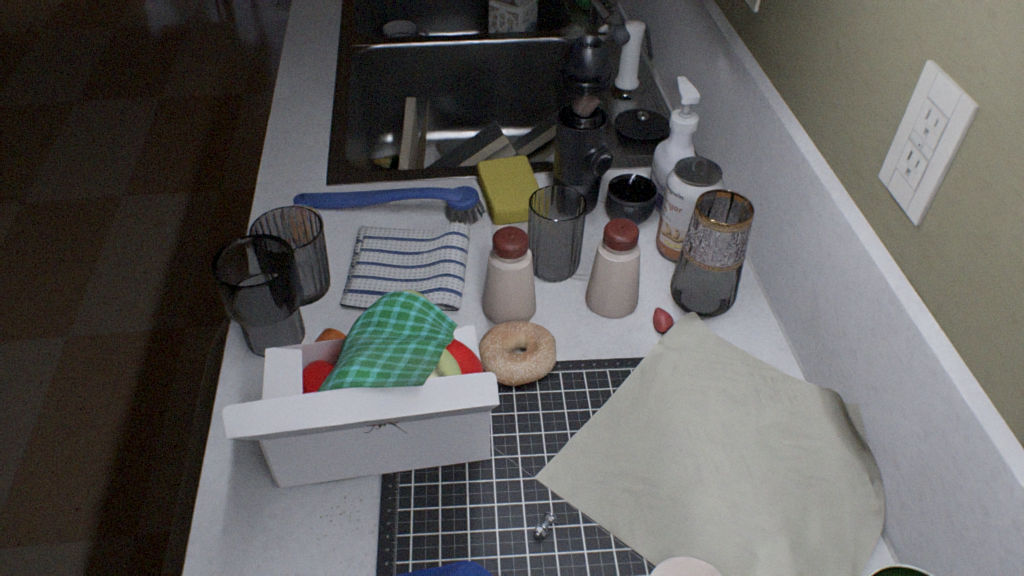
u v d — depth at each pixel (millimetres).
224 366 816
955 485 590
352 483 720
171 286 2183
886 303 665
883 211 693
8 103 2844
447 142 1391
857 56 716
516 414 777
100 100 2870
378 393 564
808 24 802
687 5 1104
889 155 668
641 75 1266
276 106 1180
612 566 665
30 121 2762
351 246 956
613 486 720
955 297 604
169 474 1754
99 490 1720
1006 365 554
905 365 643
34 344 2019
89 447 1799
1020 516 523
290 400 555
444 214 1004
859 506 707
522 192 994
